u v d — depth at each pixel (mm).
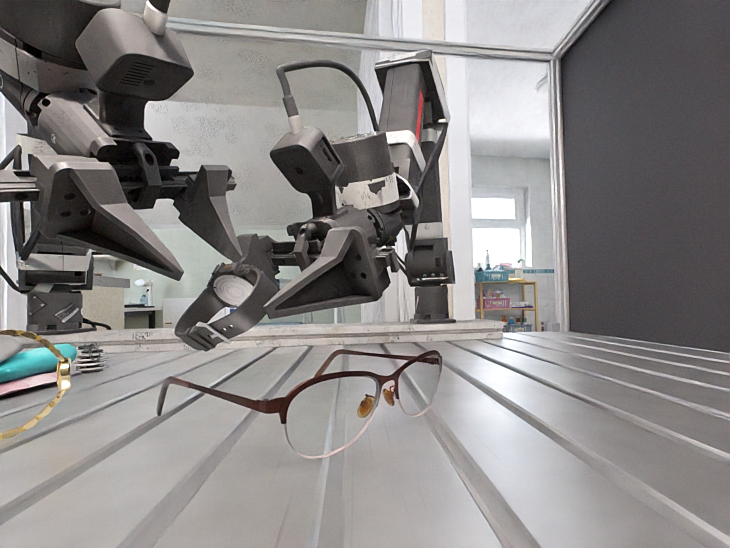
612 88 602
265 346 571
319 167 291
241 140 3056
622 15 580
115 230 246
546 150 3872
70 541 111
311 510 123
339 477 170
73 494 139
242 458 165
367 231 339
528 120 3204
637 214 554
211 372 374
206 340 239
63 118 247
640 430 189
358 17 1996
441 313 628
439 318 623
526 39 2198
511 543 119
